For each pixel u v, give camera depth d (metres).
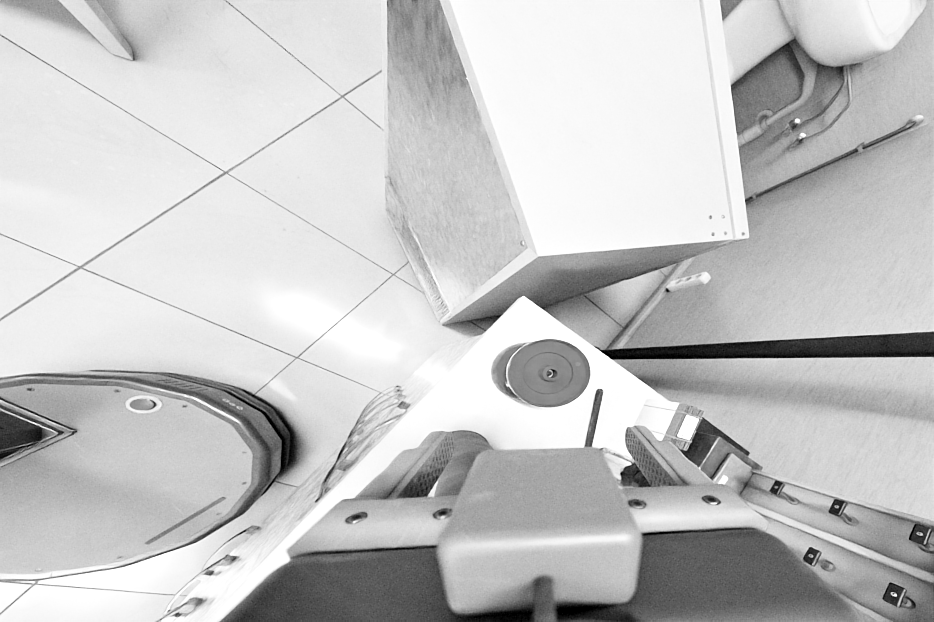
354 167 0.940
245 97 0.812
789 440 0.633
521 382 0.347
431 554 0.065
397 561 0.062
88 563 0.631
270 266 0.880
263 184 0.850
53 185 0.690
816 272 0.918
